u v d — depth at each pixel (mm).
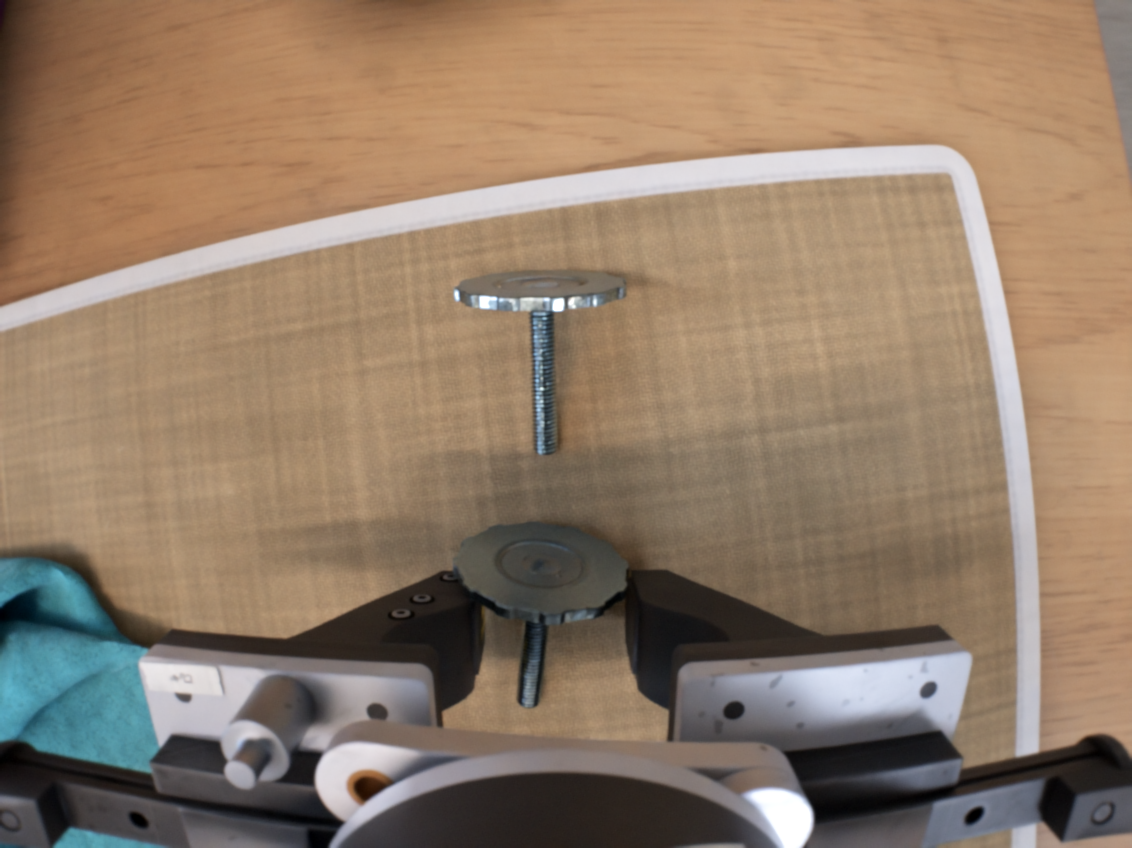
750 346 178
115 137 202
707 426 177
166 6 204
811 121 184
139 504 189
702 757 77
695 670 94
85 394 192
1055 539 172
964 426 172
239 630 184
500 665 178
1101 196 175
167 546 187
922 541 171
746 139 185
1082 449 172
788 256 178
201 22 202
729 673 93
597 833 56
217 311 190
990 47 181
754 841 63
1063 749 92
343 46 196
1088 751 90
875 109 183
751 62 186
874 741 94
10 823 81
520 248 184
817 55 185
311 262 188
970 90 180
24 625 176
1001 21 181
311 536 184
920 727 95
